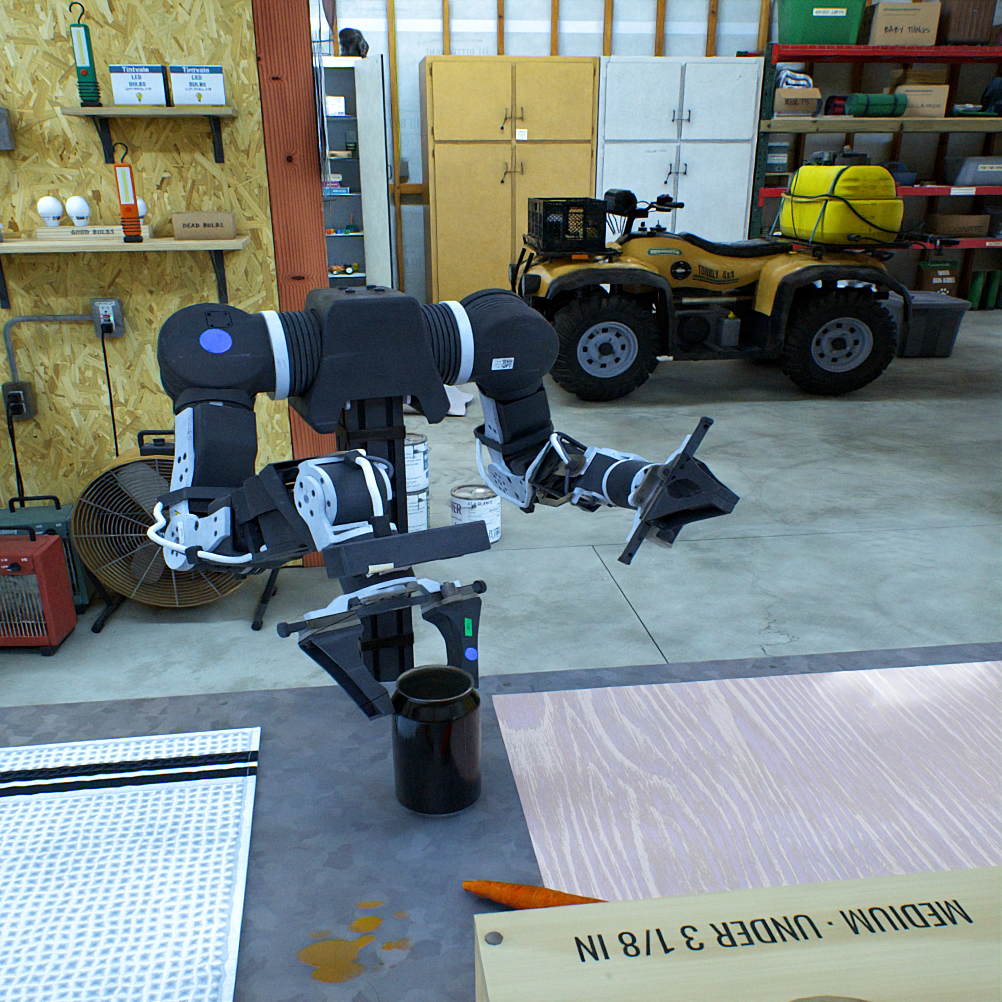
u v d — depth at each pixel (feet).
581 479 3.516
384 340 3.401
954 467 14.163
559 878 2.331
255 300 9.627
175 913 2.219
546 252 17.398
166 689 8.345
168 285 9.472
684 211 25.476
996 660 3.330
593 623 9.487
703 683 3.189
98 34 8.584
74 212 8.838
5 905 2.245
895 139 27.945
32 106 8.737
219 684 8.421
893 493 13.088
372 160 23.365
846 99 26.010
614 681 3.208
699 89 24.358
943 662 3.318
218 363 3.242
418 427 16.392
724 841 2.454
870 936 1.331
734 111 24.664
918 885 1.423
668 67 24.070
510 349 3.603
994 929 1.342
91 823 2.521
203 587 9.762
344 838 2.475
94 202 9.104
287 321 3.363
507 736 2.903
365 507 2.624
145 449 8.842
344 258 27.145
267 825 2.524
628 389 17.986
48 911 2.227
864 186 17.505
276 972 2.069
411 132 26.447
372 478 2.456
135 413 9.912
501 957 1.299
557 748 2.843
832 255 18.404
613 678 3.227
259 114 8.988
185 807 2.581
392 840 2.467
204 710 3.051
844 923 1.354
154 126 8.920
